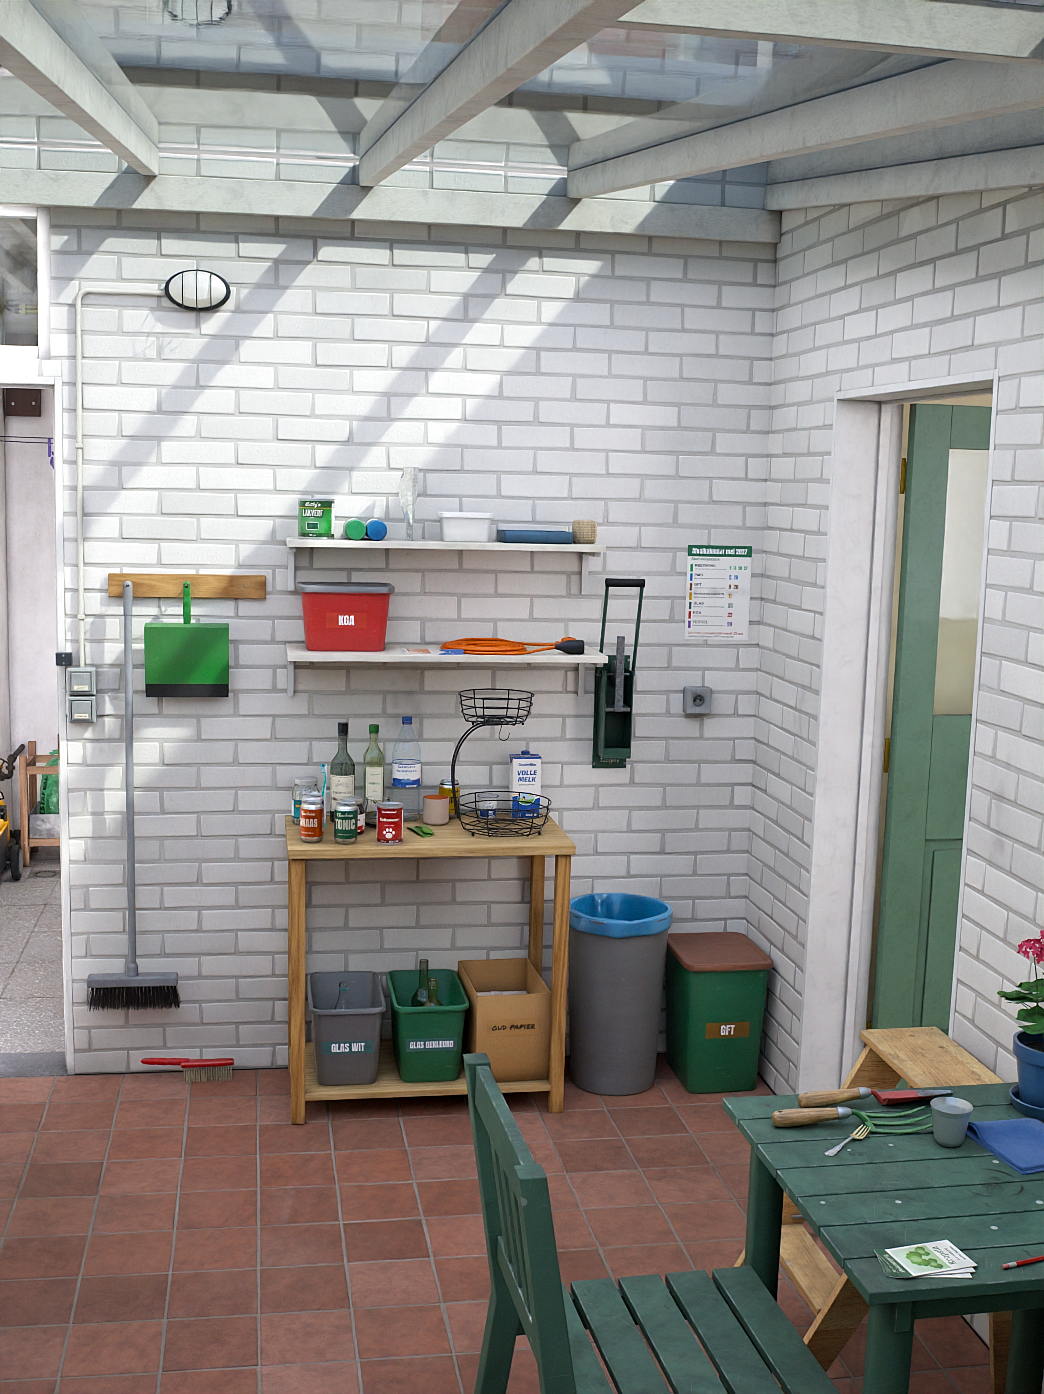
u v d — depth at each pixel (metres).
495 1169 2.488
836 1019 4.438
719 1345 2.485
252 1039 4.738
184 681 4.475
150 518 4.453
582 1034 4.624
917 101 2.090
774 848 4.680
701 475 4.714
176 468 4.445
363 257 4.446
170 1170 4.033
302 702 4.609
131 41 4.220
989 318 3.283
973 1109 2.759
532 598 4.684
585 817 4.814
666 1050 4.893
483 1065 2.542
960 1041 3.420
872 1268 2.179
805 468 4.408
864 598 4.261
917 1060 3.184
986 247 3.293
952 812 4.357
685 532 4.733
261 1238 3.681
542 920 4.788
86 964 4.614
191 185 4.291
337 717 4.636
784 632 4.589
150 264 4.349
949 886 4.397
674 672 4.794
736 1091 4.672
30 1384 3.043
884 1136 2.643
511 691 4.716
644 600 4.743
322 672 4.607
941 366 3.521
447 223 4.429
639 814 4.843
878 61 3.873
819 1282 3.115
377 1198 3.912
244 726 4.589
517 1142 2.244
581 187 4.294
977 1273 2.168
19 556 7.534
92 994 4.545
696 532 4.740
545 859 4.813
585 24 1.432
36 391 7.395
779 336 4.621
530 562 4.667
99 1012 4.643
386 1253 3.630
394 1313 3.363
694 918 4.929
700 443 4.700
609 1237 3.736
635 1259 3.631
